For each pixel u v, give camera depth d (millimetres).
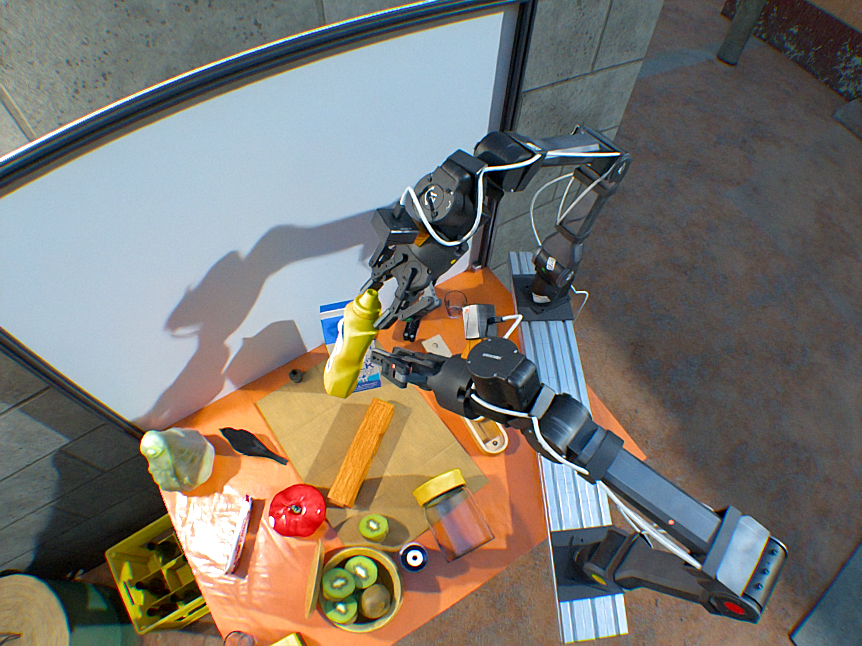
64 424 883
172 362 806
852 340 2190
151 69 513
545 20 809
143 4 447
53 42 415
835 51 3454
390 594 782
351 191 755
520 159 540
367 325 671
